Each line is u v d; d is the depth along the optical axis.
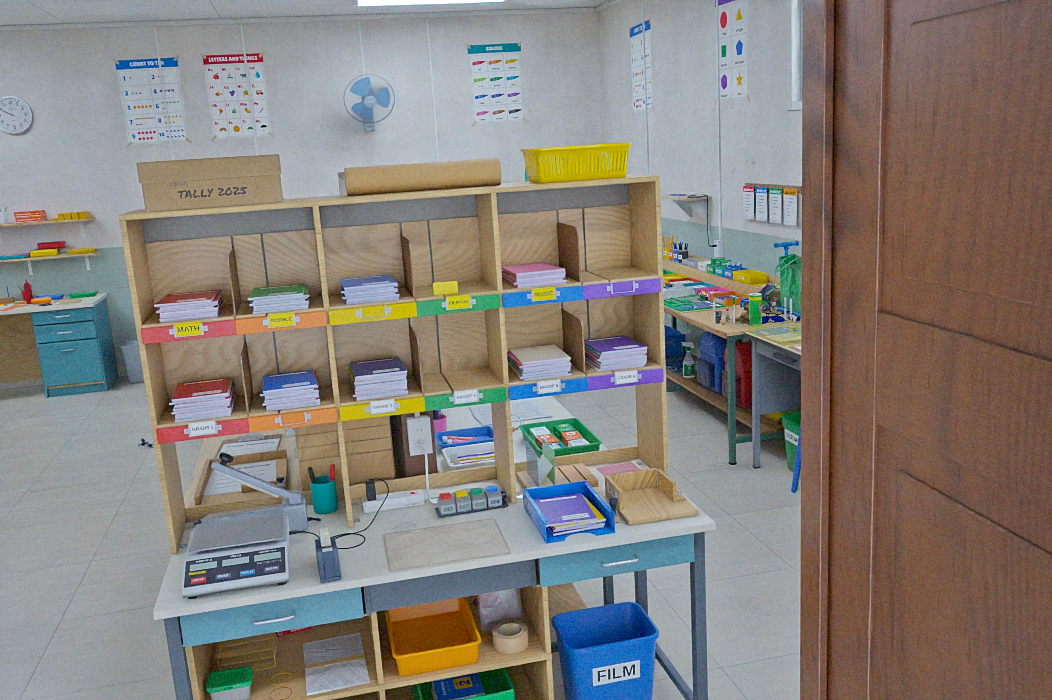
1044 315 0.738
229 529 2.548
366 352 2.878
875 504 1.012
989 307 0.801
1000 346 0.787
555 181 2.705
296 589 2.366
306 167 8.301
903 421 0.937
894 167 0.917
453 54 8.400
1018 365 0.765
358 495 2.962
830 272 1.040
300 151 8.262
